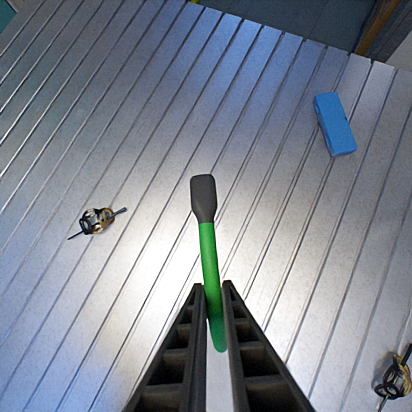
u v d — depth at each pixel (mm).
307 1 1615
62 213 619
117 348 535
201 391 67
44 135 678
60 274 583
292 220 573
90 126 674
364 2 1580
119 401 511
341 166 595
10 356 547
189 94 675
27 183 646
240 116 661
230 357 68
